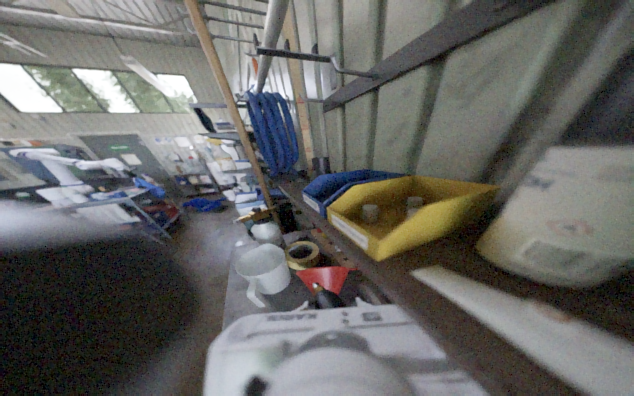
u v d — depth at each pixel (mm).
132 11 2149
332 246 537
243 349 109
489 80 165
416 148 272
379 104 291
